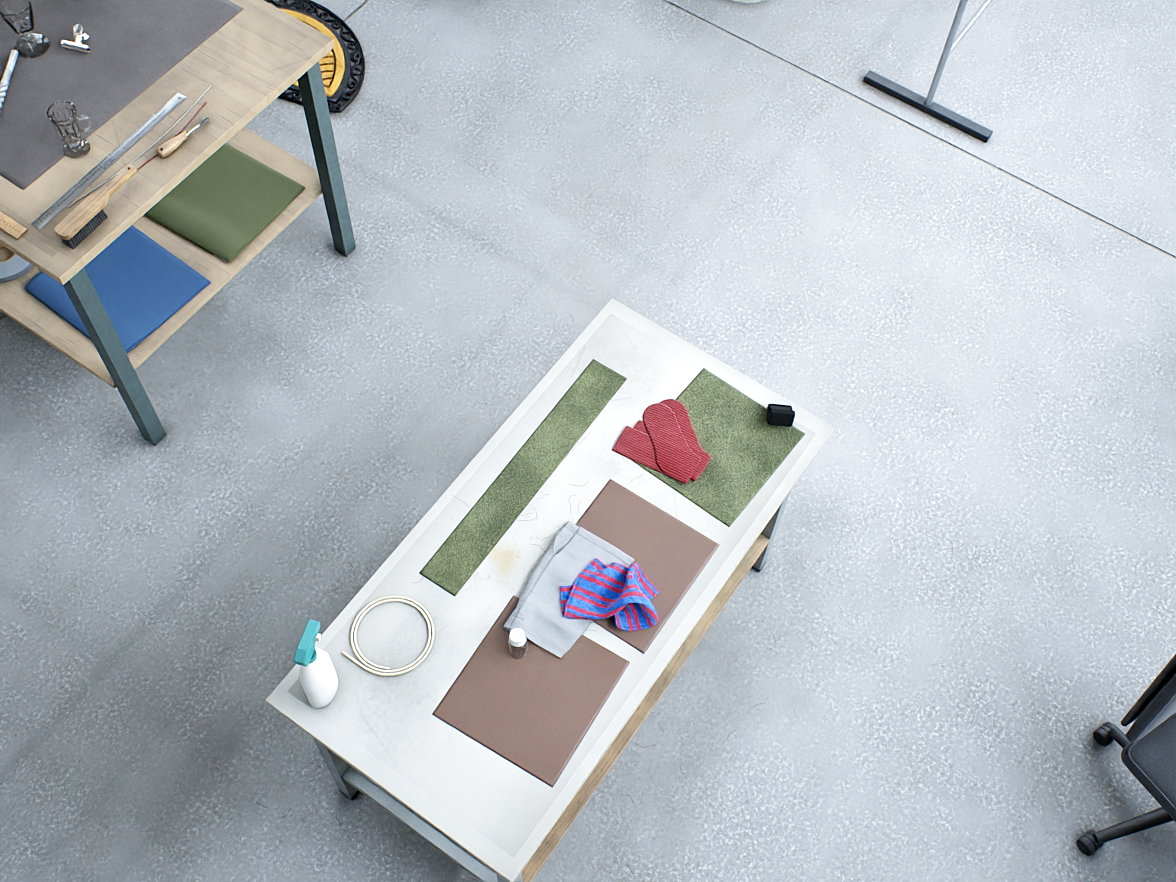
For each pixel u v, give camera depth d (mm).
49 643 3641
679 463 3101
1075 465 4031
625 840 3425
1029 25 4985
